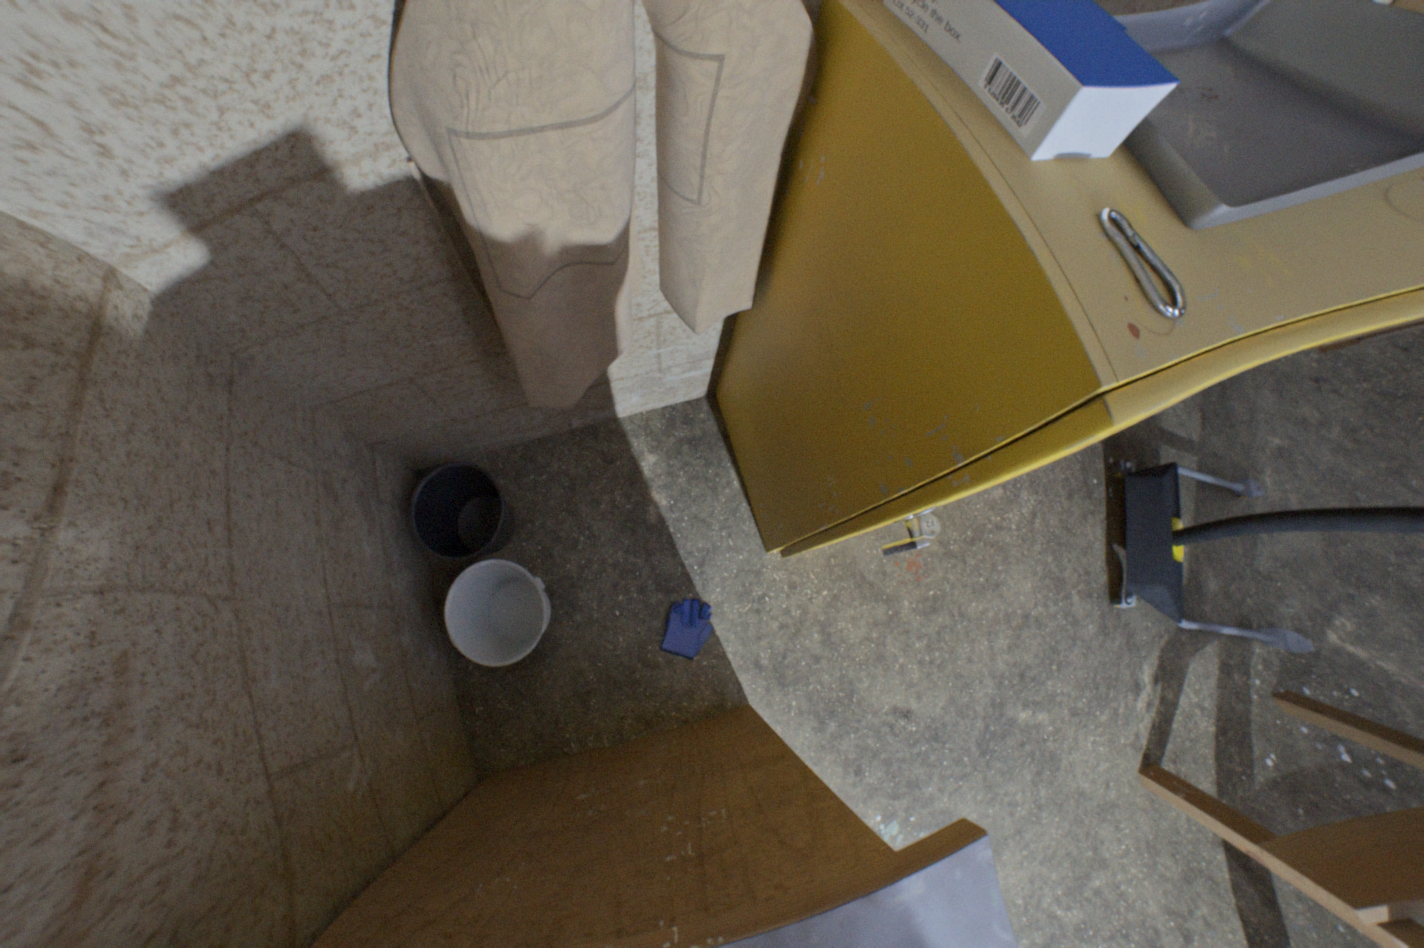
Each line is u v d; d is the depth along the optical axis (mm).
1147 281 271
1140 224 301
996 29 277
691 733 991
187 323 487
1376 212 327
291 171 392
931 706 1095
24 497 283
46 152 288
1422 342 1554
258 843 374
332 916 421
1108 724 1064
